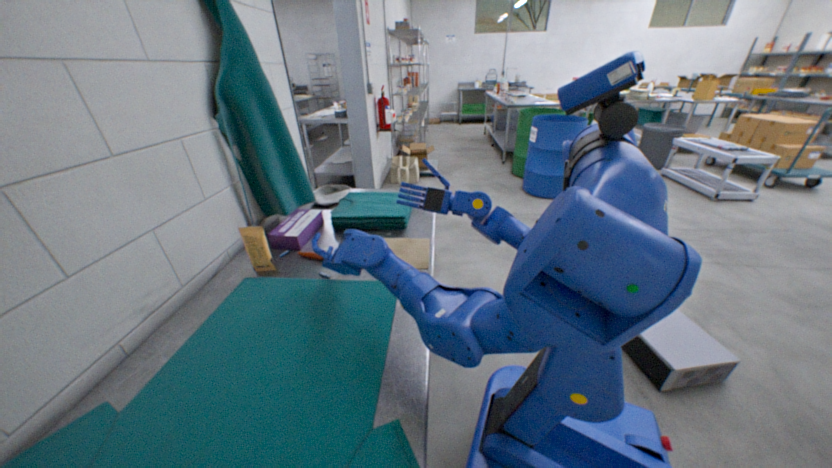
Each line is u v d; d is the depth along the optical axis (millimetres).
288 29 7545
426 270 989
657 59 7334
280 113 1145
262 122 1110
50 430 568
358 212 1267
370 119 3213
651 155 4137
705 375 1362
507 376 1069
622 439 883
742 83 5641
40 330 569
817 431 1222
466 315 484
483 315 456
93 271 655
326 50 7718
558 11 7001
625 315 306
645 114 5708
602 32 7142
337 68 7907
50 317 583
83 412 597
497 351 441
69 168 610
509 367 1101
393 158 3932
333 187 1596
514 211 3108
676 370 1306
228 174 1069
